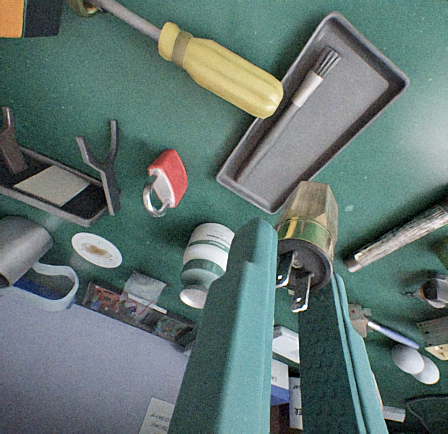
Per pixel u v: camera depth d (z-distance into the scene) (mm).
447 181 233
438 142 213
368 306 384
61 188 275
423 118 203
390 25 171
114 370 542
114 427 490
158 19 190
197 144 253
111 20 197
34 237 382
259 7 175
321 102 205
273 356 579
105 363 542
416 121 205
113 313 564
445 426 642
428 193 244
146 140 261
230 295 69
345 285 360
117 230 371
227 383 50
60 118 262
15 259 356
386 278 335
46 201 258
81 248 418
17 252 359
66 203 268
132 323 572
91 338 557
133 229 362
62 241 417
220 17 183
